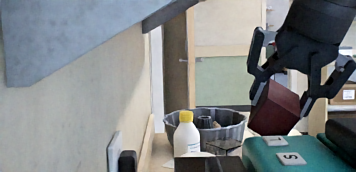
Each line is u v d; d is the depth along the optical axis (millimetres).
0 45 201
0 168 197
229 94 5423
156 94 2985
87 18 197
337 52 482
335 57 484
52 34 198
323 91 510
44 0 196
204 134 1073
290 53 481
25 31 198
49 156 275
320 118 3675
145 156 933
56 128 292
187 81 3945
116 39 615
